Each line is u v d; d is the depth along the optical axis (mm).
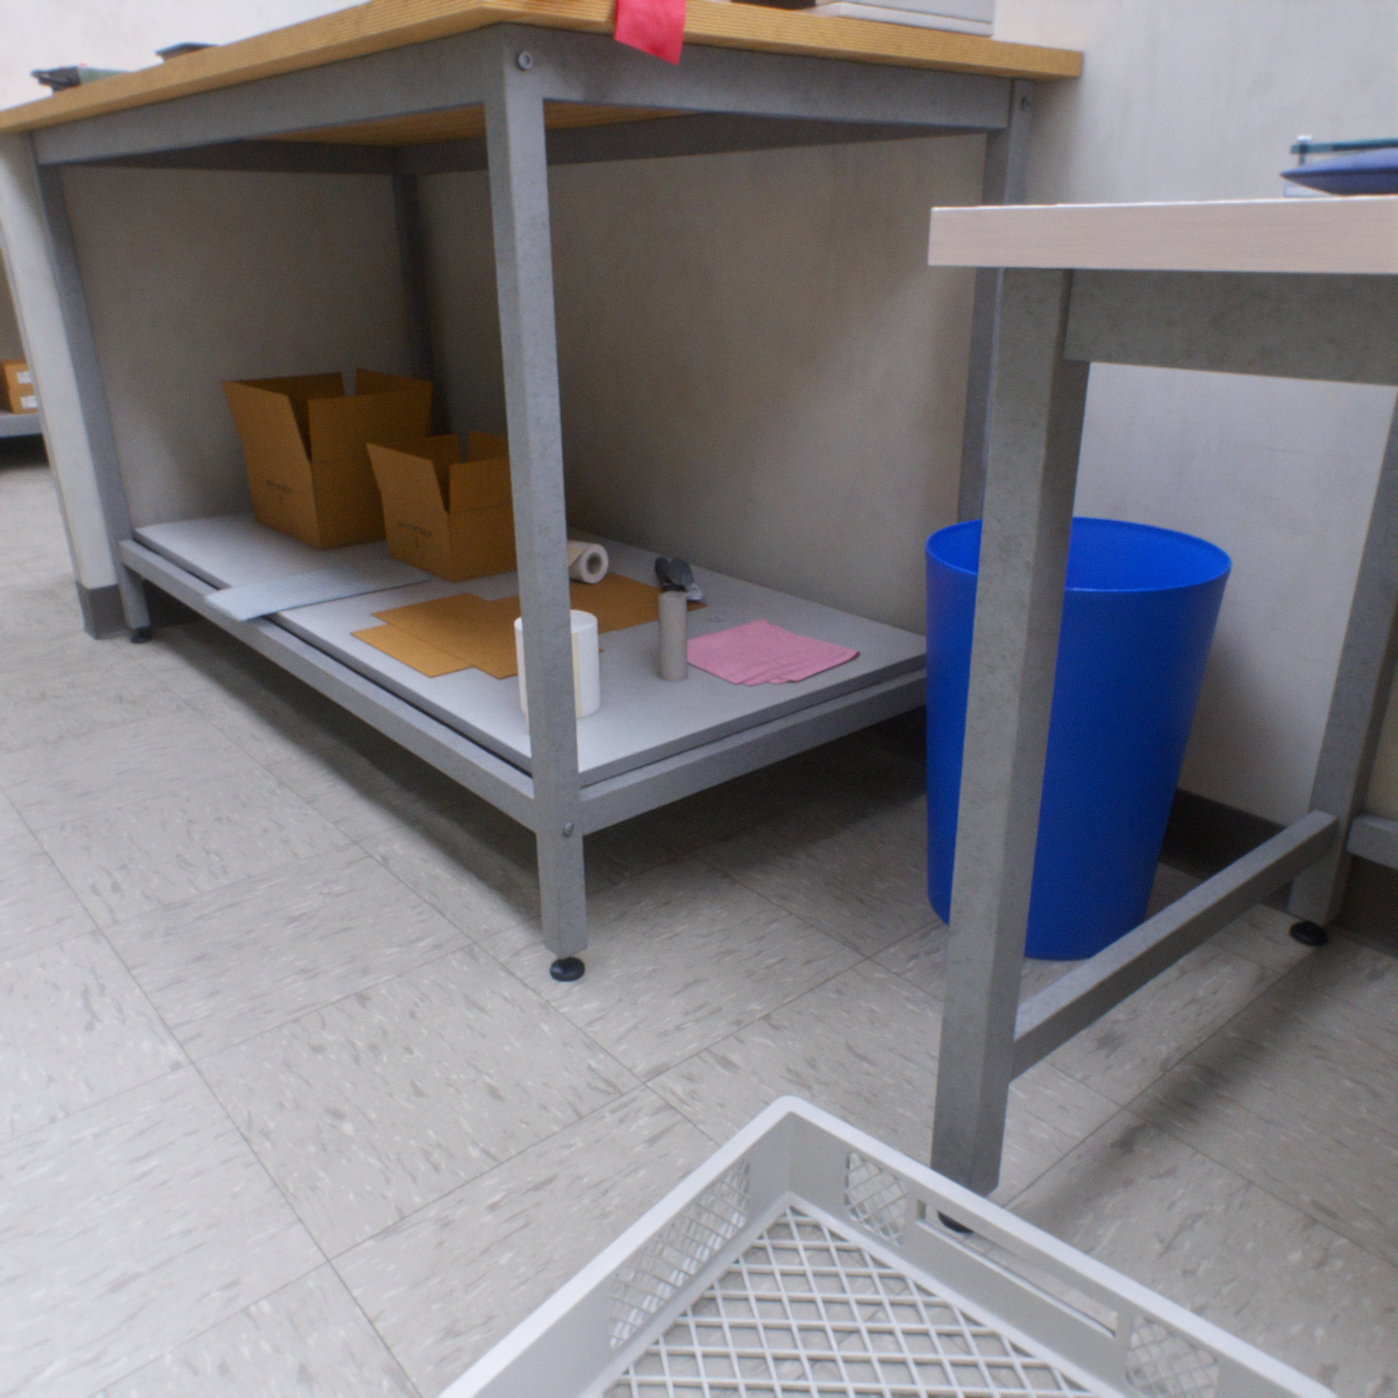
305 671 1593
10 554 2874
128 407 2194
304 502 2034
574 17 892
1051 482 699
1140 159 1265
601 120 1757
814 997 1206
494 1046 1139
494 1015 1183
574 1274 892
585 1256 907
